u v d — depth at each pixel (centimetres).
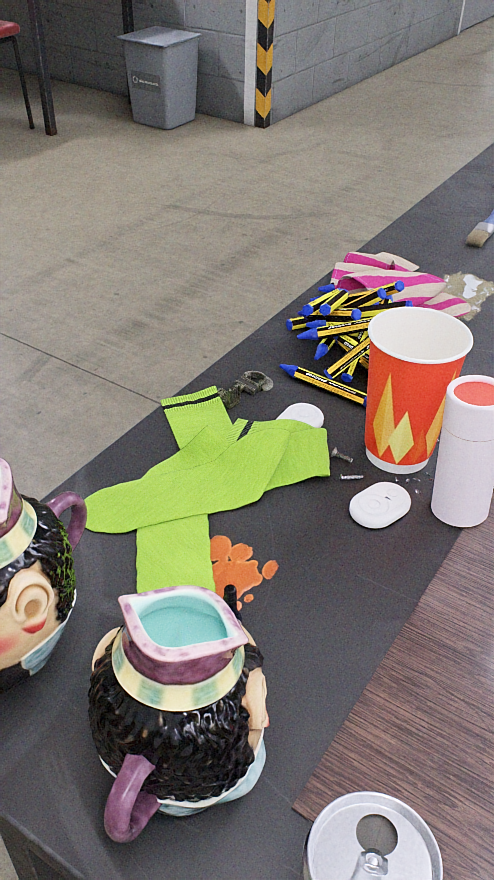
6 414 200.0
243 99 379.2
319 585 62.2
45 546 49.0
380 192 320.5
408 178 333.3
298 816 47.9
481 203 123.4
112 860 45.7
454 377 65.9
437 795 48.8
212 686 39.8
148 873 45.2
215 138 368.4
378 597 61.3
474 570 63.3
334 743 51.4
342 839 32.2
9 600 47.2
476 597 61.2
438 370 64.0
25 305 243.2
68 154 347.9
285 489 70.8
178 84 367.7
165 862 45.7
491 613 60.0
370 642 58.0
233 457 71.6
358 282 94.1
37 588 48.1
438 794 48.9
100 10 398.7
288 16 363.4
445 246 110.9
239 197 313.6
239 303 246.8
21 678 54.3
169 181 325.4
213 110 392.2
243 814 47.9
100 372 215.5
